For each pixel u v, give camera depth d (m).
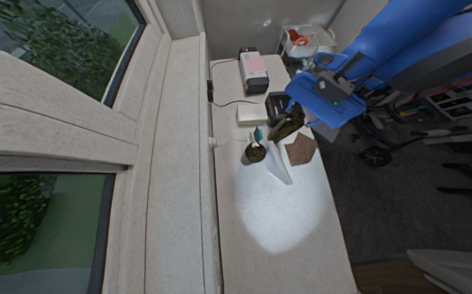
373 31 0.152
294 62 1.109
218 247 0.396
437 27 0.145
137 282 0.184
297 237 0.387
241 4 0.698
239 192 0.455
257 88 0.560
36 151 0.096
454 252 0.808
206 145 0.293
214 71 0.693
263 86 0.549
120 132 0.205
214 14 0.746
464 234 0.850
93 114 0.165
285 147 0.501
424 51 0.149
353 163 1.123
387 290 0.762
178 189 0.261
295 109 0.455
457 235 0.848
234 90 0.630
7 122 0.084
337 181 1.081
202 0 0.660
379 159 0.962
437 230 0.861
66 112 0.123
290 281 0.341
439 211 0.905
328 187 0.434
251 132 0.485
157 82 0.345
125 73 0.250
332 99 0.191
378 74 0.205
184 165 0.279
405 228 0.880
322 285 0.328
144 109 0.283
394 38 0.140
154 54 0.351
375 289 0.768
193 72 0.387
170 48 0.481
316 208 0.413
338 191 1.049
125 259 0.176
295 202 0.427
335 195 1.040
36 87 0.104
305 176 0.456
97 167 0.170
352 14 0.642
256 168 0.482
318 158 0.476
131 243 0.192
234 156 0.506
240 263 0.373
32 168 0.101
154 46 0.352
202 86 0.361
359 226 0.928
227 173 0.484
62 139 0.117
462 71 0.139
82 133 0.140
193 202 0.249
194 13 0.389
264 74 0.556
